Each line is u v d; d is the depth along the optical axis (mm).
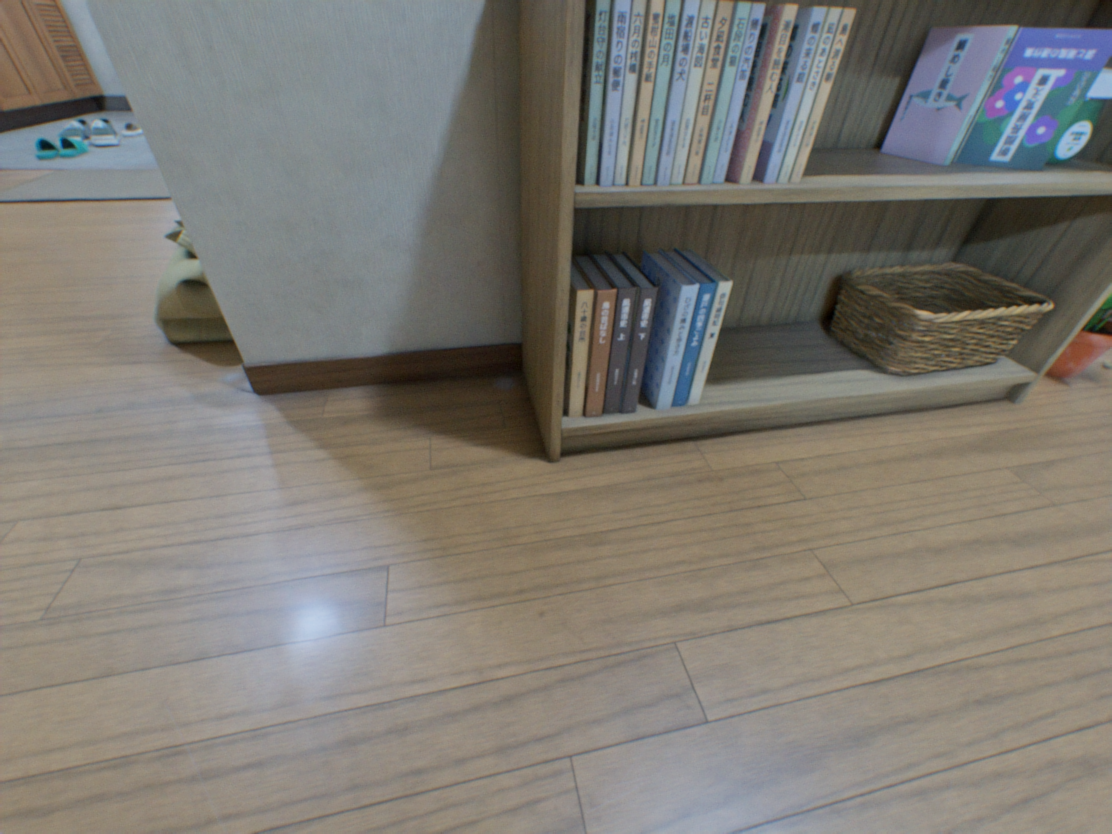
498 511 619
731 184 511
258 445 705
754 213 779
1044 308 747
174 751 402
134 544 562
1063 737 431
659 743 418
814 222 812
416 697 441
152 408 766
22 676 444
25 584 518
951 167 636
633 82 435
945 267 891
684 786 394
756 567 564
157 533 576
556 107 439
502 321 820
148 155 2324
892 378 785
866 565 571
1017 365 831
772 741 421
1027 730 435
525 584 537
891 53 673
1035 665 482
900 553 586
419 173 654
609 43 416
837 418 801
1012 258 829
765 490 664
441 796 383
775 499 651
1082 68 575
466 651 475
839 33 447
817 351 849
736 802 386
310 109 586
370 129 611
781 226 804
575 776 397
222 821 367
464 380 858
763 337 884
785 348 854
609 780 395
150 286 1132
